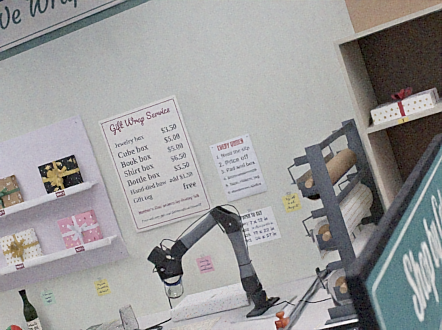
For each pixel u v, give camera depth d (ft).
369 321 2.343
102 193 13.428
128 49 12.853
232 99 12.447
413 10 10.262
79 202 13.600
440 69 11.354
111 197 13.433
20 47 13.471
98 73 13.098
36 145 13.668
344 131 11.140
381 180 10.613
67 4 13.007
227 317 11.777
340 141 12.025
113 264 13.652
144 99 12.921
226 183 12.705
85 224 13.450
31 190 13.860
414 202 3.357
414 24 11.356
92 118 13.280
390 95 11.638
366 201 11.273
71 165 13.345
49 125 13.518
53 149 13.576
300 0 11.839
